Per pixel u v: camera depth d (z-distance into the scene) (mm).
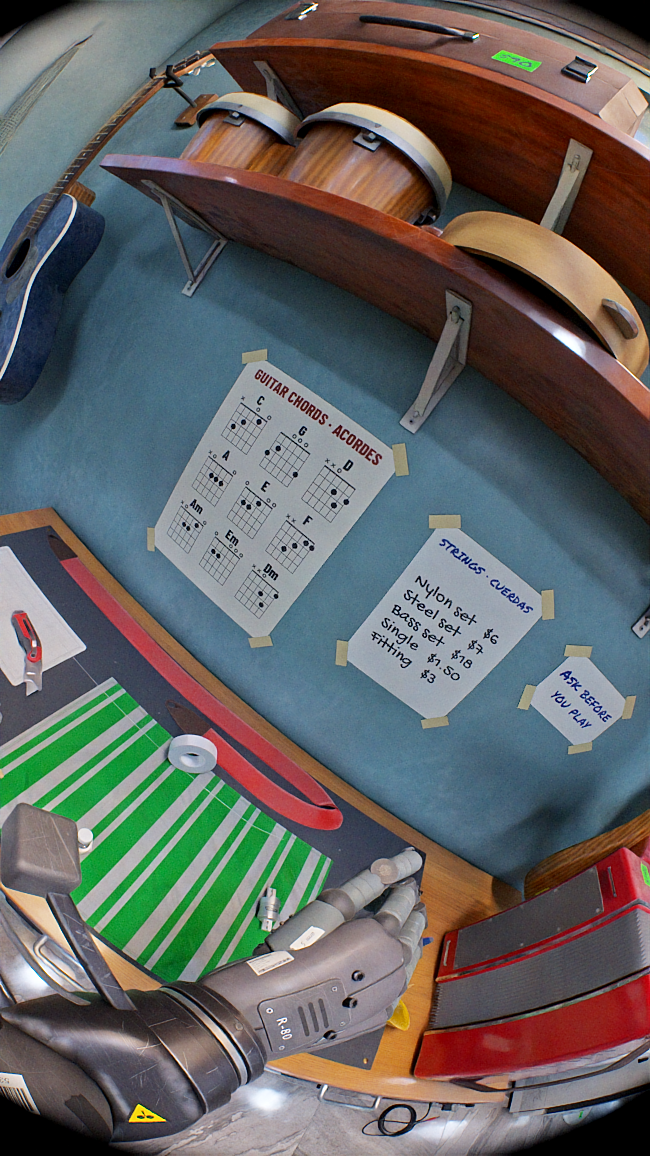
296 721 719
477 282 250
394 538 585
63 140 492
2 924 58
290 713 719
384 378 535
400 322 506
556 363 280
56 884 74
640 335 220
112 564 783
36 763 392
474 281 251
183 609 743
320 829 580
